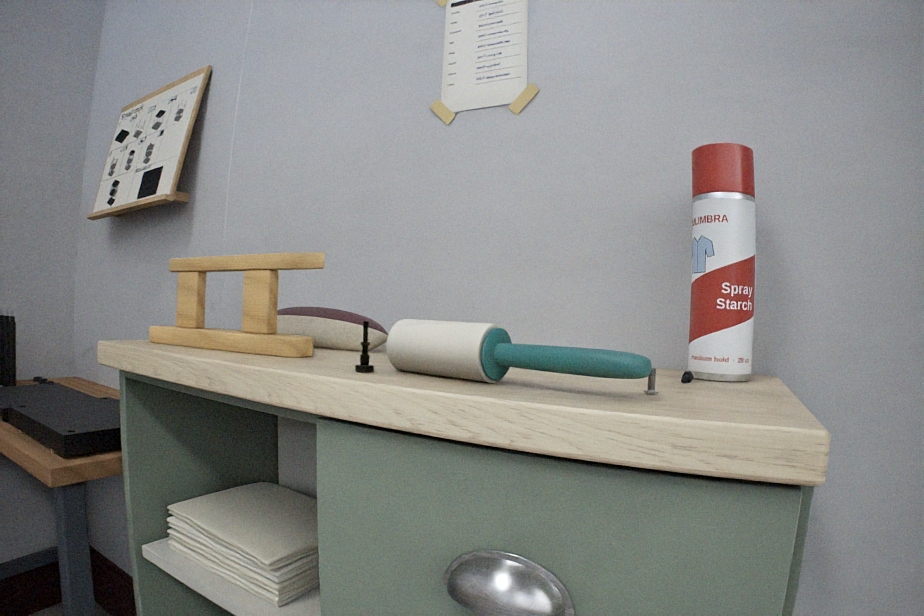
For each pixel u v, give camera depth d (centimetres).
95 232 132.7
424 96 77.8
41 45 123.8
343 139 85.5
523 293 70.2
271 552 57.3
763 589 27.2
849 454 50.7
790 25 52.9
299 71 91.3
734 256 47.2
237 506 69.7
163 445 70.3
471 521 36.7
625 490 31.5
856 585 49.7
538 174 69.1
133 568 65.7
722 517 28.6
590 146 65.6
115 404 87.8
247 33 100.0
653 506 30.6
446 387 38.9
